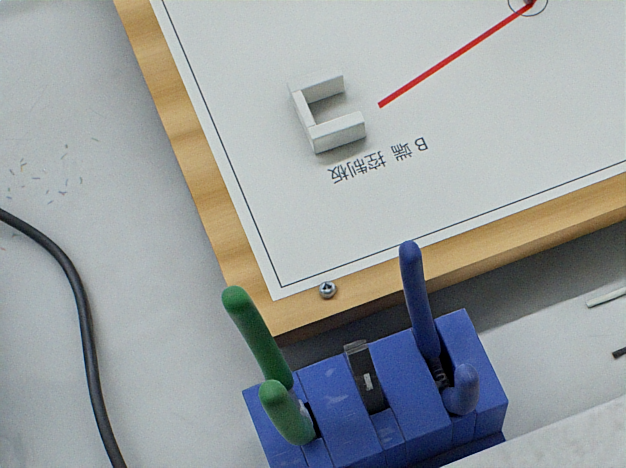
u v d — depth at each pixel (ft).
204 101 1.658
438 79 1.666
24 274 1.687
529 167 1.605
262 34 1.701
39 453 1.579
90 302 1.668
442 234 1.567
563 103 1.645
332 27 1.704
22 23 1.859
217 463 1.568
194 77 1.674
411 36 1.695
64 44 1.843
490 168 1.606
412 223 1.575
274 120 1.644
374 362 1.429
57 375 1.624
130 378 1.620
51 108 1.798
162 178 1.747
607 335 1.631
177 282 1.678
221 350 1.634
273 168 1.613
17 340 1.646
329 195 1.595
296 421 1.097
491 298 1.658
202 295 1.669
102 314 1.660
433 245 1.562
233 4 1.722
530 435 1.235
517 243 1.560
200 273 1.683
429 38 1.693
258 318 1.142
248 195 1.597
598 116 1.635
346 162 1.615
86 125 1.785
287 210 1.587
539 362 1.617
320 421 1.400
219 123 1.643
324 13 1.714
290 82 1.615
